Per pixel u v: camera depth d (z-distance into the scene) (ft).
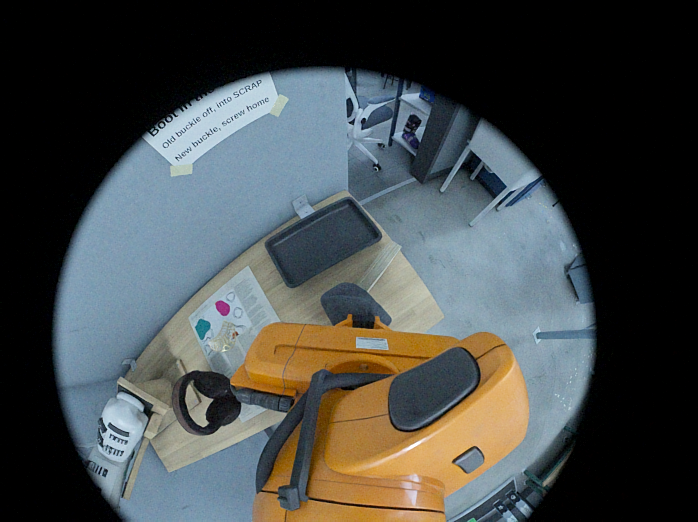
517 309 3.703
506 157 1.714
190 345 1.490
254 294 1.413
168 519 1.189
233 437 1.432
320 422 0.226
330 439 0.190
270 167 0.877
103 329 0.979
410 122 2.942
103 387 1.400
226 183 0.819
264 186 0.996
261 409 1.397
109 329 1.036
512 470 3.561
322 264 1.344
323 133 0.785
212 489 2.016
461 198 3.897
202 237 1.073
